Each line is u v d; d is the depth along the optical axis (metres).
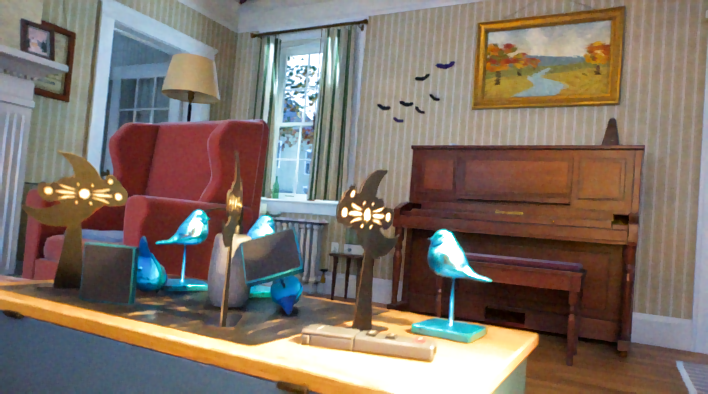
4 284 1.000
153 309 0.865
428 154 3.784
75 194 1.028
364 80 4.521
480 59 4.023
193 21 4.725
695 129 3.360
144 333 0.716
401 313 1.039
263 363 0.620
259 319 0.854
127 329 0.733
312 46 4.944
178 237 1.103
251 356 0.631
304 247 4.559
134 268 0.880
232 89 5.217
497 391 0.724
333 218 4.568
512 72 3.921
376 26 4.504
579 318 2.876
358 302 0.815
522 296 3.422
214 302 0.932
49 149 3.630
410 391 0.541
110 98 5.432
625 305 2.924
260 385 0.622
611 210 3.202
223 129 2.360
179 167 2.729
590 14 3.673
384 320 0.945
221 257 0.929
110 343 0.749
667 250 3.385
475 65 4.017
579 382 2.323
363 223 0.816
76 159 1.028
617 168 3.193
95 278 0.890
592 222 3.000
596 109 3.642
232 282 0.925
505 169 3.508
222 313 0.787
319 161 4.521
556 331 3.304
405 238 4.240
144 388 0.711
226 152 2.371
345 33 4.493
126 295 0.877
